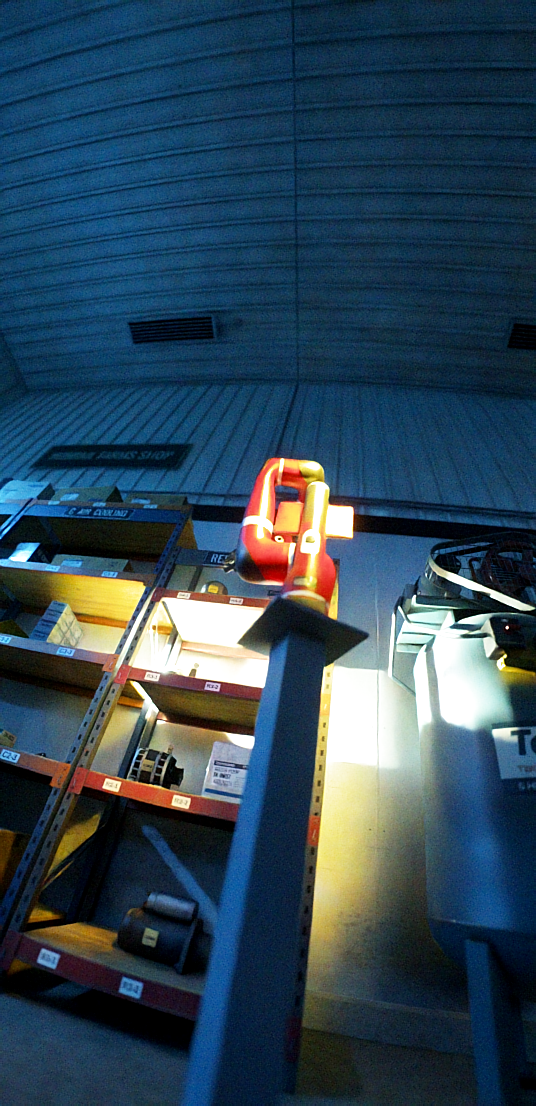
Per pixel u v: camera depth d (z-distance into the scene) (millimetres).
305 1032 945
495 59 2390
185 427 4076
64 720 1799
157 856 1372
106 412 4598
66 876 1316
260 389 4764
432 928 852
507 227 3220
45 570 1864
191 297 4262
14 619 2229
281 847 554
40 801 1520
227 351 4714
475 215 3205
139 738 1689
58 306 4482
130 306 4425
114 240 3873
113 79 2822
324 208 3406
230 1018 395
